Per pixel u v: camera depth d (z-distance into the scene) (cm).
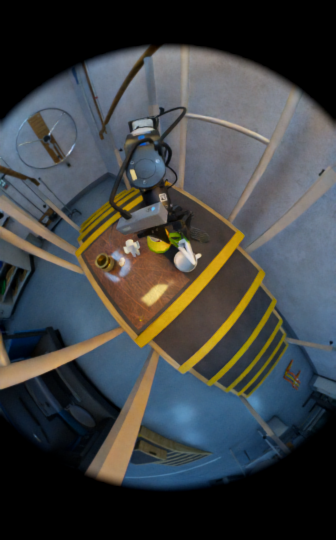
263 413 51.9
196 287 50.0
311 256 36.2
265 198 43.2
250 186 34.9
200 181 68.6
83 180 139.9
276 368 75.3
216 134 33.4
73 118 45.6
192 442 47.1
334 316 27.1
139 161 12.1
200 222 59.0
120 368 88.7
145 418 67.0
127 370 88.2
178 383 83.2
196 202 63.3
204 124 31.6
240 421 54.3
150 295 49.6
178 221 20.0
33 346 68.5
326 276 30.0
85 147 96.7
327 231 21.7
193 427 59.6
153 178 13.7
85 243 58.8
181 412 70.0
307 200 18.5
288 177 25.5
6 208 14.9
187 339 52.7
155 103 23.1
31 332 60.5
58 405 31.5
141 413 14.3
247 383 61.8
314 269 37.1
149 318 46.9
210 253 54.0
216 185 62.0
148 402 75.7
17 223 83.6
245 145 29.4
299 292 55.2
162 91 19.7
